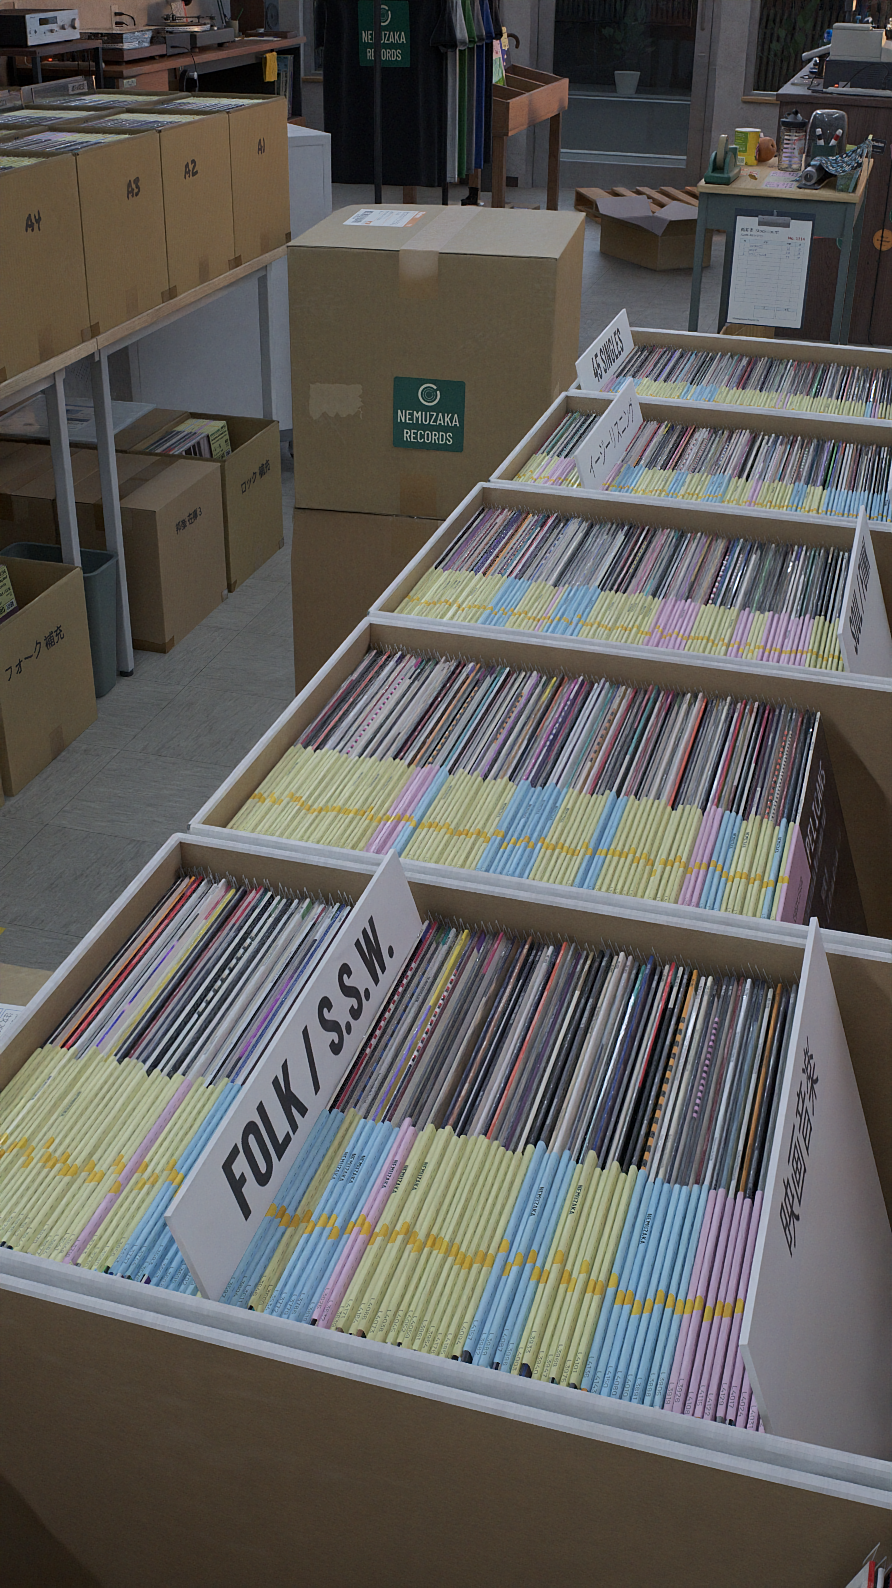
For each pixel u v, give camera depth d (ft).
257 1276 1.327
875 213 19.177
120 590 10.802
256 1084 1.410
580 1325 1.288
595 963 1.725
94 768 9.971
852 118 18.736
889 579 2.865
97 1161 1.448
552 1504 1.194
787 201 14.243
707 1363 1.256
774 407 3.661
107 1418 1.307
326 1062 1.537
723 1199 1.418
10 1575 1.481
